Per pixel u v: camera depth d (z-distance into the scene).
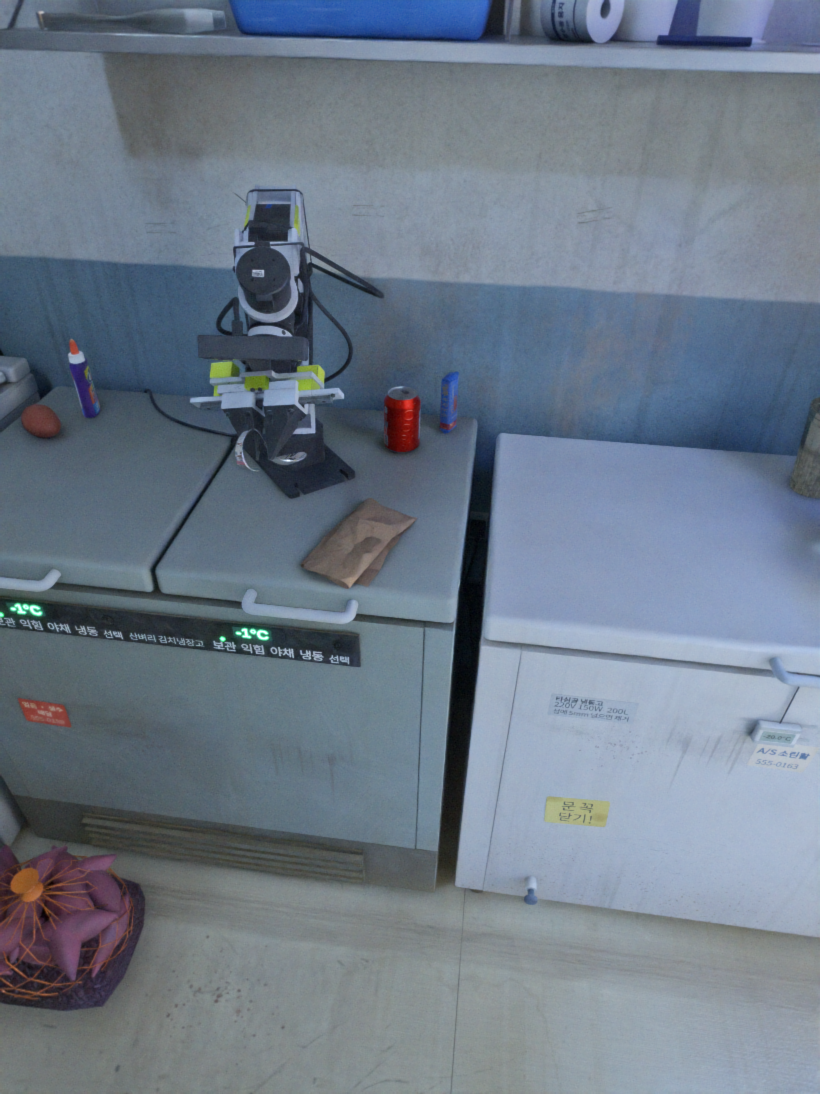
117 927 1.345
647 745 1.117
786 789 1.138
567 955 1.433
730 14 0.923
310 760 1.261
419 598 0.991
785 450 1.440
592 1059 1.293
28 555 1.046
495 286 1.316
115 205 1.317
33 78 1.206
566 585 1.054
